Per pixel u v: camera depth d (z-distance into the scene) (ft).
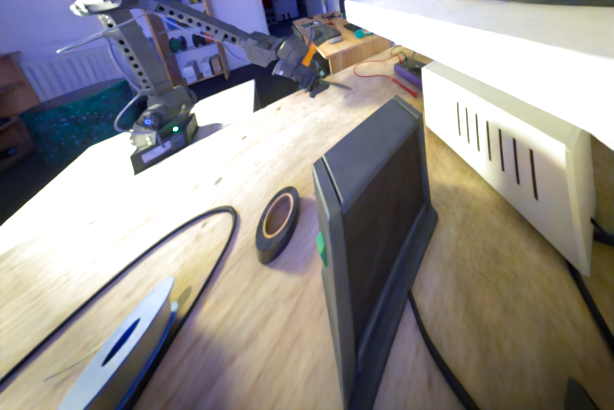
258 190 1.137
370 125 0.824
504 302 0.783
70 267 1.087
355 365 0.669
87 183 1.984
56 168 5.253
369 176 0.655
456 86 1.061
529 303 0.786
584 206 0.835
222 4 7.951
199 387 0.755
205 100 2.775
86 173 2.084
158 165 1.426
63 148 5.336
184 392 0.757
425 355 0.719
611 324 0.778
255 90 3.039
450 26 0.197
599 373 0.721
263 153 1.334
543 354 0.728
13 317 1.016
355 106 1.628
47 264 1.126
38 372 0.883
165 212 1.158
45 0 6.074
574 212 0.779
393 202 0.776
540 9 0.216
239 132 1.539
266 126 1.549
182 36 7.189
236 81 7.391
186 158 1.423
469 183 1.053
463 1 0.291
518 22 0.183
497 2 0.264
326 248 0.653
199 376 0.767
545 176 0.809
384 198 0.738
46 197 1.973
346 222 0.621
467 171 1.102
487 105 0.926
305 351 0.747
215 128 2.235
